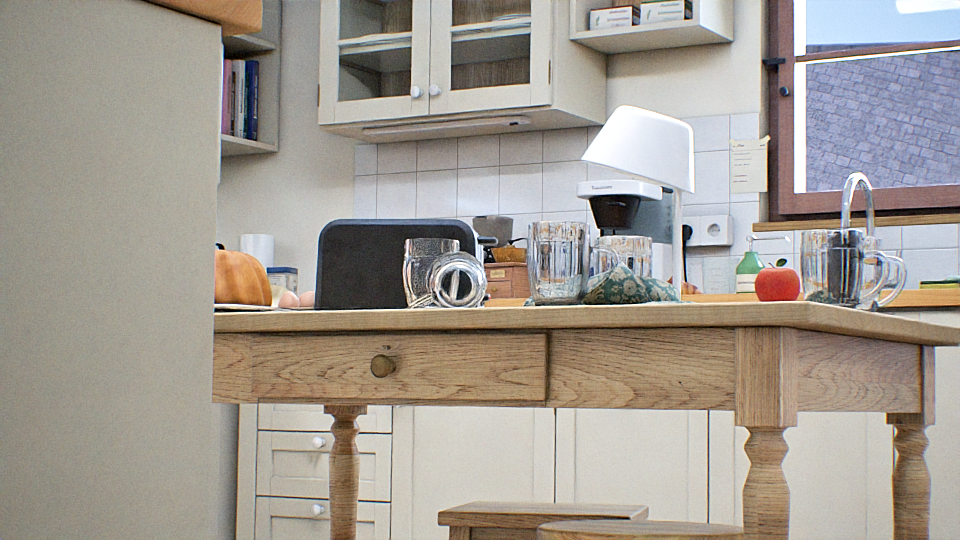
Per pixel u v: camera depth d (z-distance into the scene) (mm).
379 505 4546
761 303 2123
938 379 3807
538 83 4702
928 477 2712
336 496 3278
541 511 2790
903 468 2716
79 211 1296
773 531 2149
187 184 1406
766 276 2261
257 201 5605
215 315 2575
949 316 3798
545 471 4295
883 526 3838
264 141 5578
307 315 2485
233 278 2741
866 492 3872
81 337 1294
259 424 4776
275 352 2557
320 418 4669
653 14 4698
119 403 1328
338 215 5430
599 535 2338
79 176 1298
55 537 1265
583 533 2355
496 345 2359
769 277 2258
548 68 4689
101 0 1324
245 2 1464
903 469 2715
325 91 5080
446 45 4869
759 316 2123
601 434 4229
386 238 2843
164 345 1376
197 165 1418
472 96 4811
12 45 1242
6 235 1231
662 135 2769
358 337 2480
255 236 5374
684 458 4109
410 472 4504
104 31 1326
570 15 4769
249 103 5545
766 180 4676
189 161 1409
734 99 4754
